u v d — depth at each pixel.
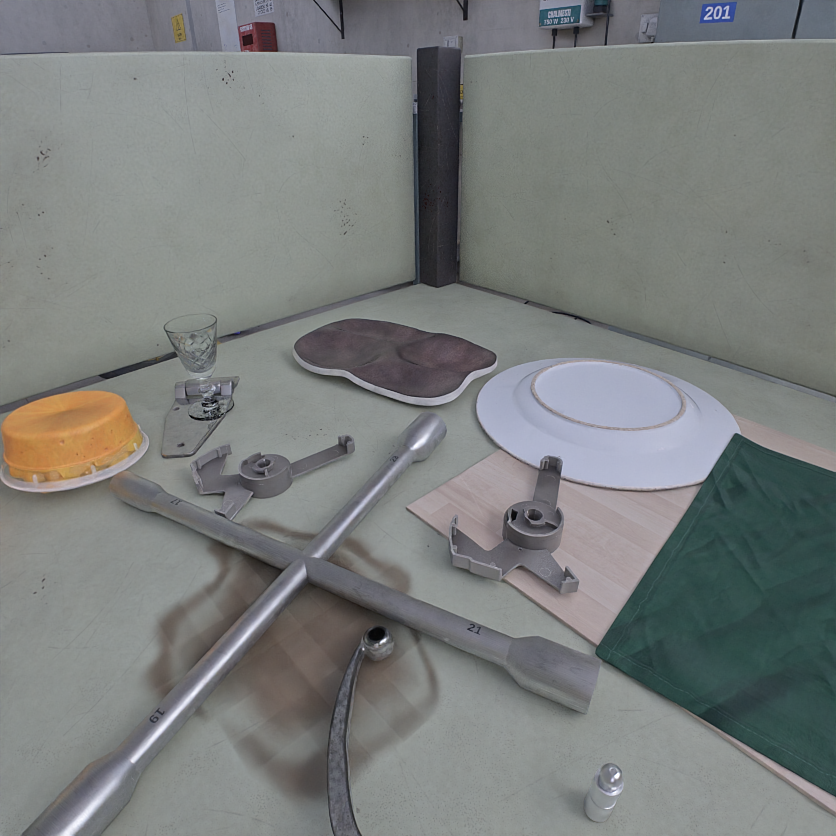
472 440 0.472
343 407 0.525
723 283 0.557
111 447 0.414
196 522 0.359
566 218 0.669
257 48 3.320
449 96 0.709
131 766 0.224
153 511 0.383
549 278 0.723
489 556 0.341
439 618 0.287
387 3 2.603
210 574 0.343
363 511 0.369
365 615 0.314
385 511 0.394
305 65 0.605
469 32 2.330
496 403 0.509
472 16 2.287
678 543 0.353
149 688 0.274
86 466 0.399
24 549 0.362
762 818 0.215
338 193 0.703
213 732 0.255
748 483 0.405
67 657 0.289
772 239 0.507
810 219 0.476
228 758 0.244
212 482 0.415
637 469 0.412
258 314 0.692
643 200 0.588
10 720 0.257
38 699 0.267
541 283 0.736
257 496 0.407
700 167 0.531
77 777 0.214
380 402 0.533
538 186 0.682
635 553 0.349
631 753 0.242
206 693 0.258
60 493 0.416
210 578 0.340
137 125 0.515
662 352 0.624
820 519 0.368
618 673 0.278
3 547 0.364
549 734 0.252
